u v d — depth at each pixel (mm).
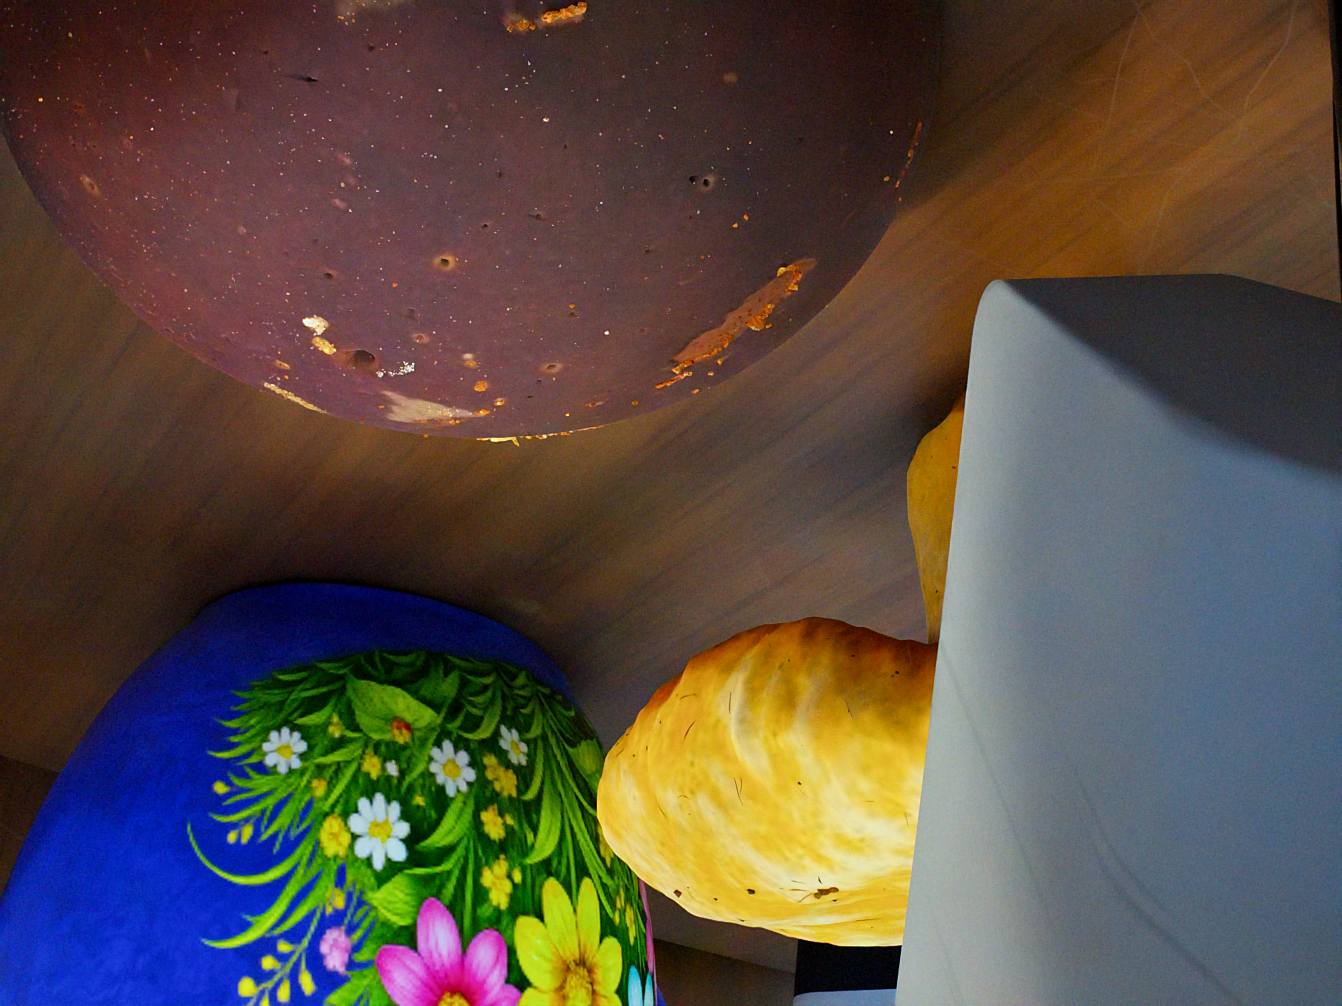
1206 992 67
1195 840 65
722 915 190
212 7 131
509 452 231
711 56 134
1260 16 153
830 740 167
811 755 168
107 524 261
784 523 240
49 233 199
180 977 221
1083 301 78
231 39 131
